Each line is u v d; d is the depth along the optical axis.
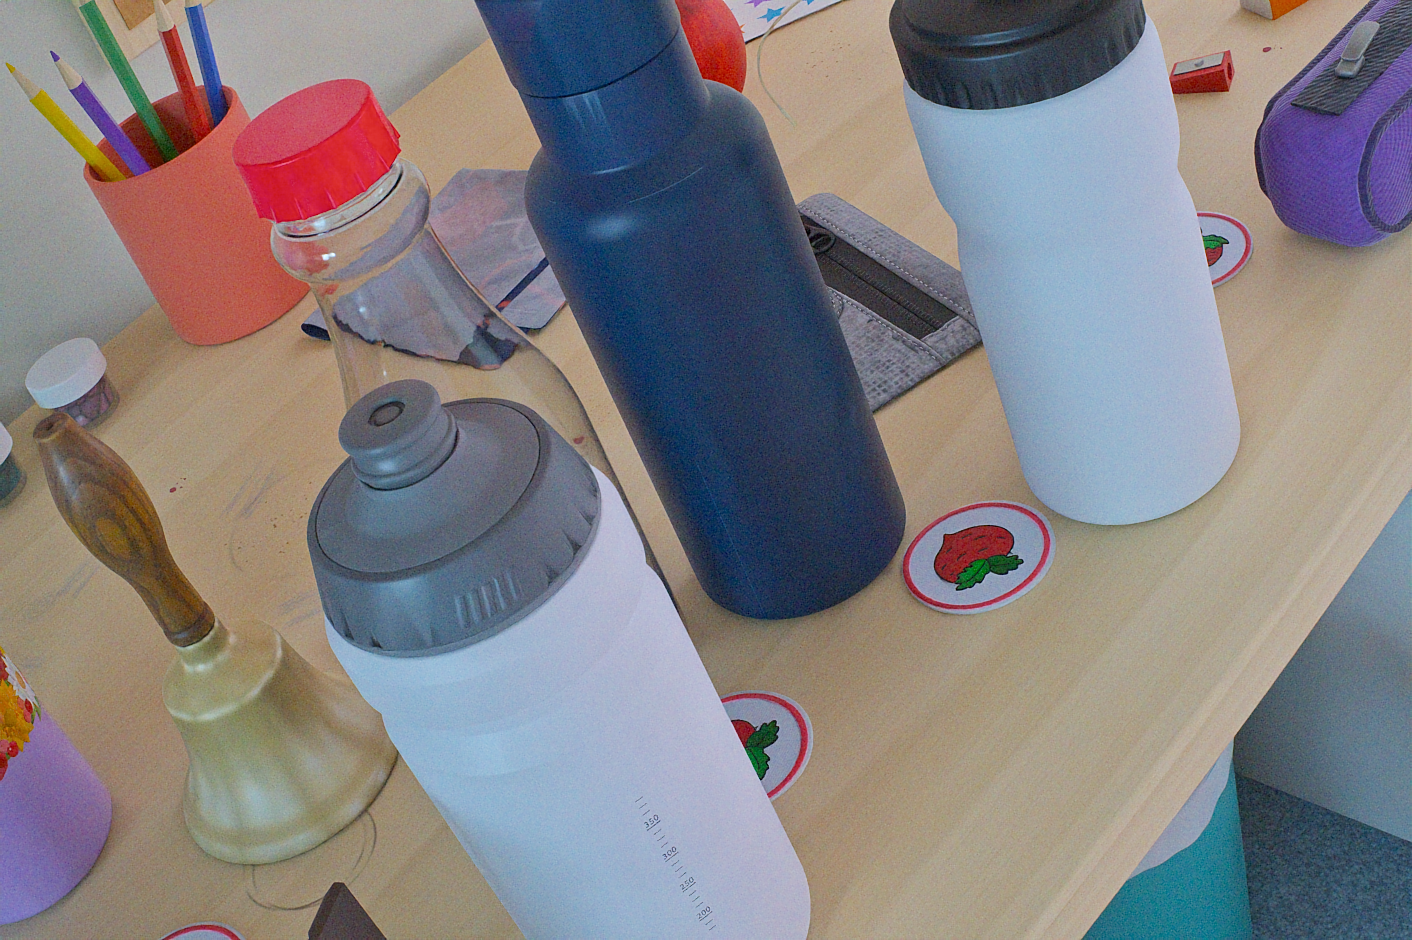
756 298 0.540
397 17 1.039
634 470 0.700
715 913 0.466
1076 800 0.522
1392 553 1.085
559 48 0.495
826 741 0.570
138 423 0.847
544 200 0.531
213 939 0.586
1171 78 0.771
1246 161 0.721
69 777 0.620
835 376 0.574
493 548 0.395
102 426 0.856
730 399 0.554
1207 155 0.732
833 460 0.581
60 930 0.612
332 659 0.675
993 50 0.492
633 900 0.452
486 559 0.395
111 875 0.625
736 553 0.595
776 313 0.547
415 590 0.394
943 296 0.709
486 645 0.401
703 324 0.538
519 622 0.402
